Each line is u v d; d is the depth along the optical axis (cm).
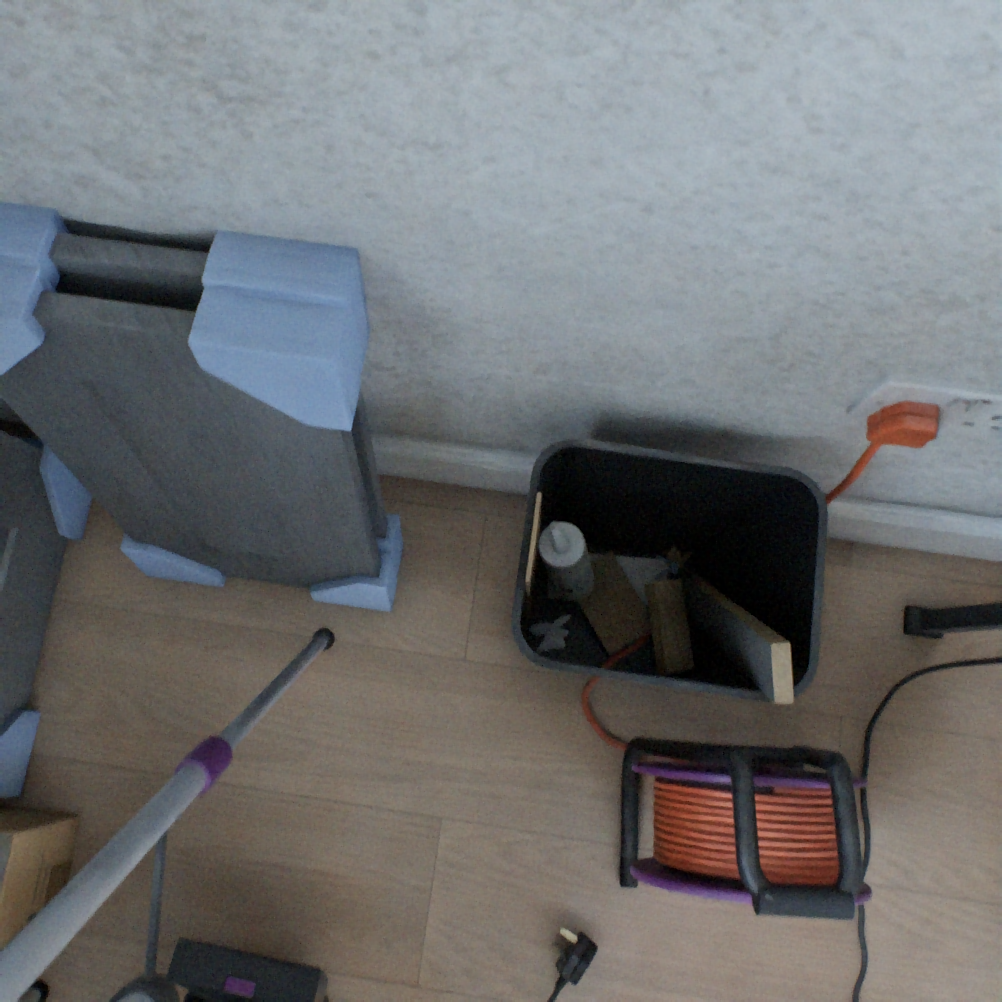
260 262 63.5
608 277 63.1
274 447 78.5
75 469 90.0
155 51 46.8
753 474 84.4
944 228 51.7
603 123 47.1
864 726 113.6
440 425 102.1
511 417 95.7
